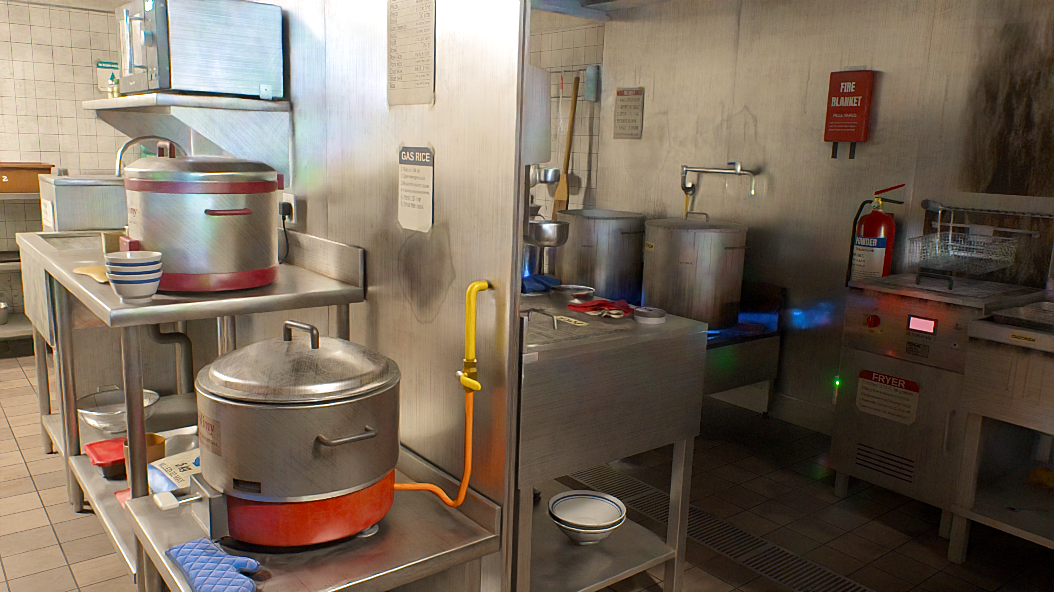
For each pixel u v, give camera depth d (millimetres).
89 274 2092
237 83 2264
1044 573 2429
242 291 1960
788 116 3587
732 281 3524
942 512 2633
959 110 3016
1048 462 2822
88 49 4688
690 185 4042
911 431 2657
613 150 4468
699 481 3020
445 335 1792
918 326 2607
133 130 2993
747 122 3760
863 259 3189
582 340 1793
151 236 1864
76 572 2248
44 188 3174
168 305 1780
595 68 4487
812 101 3488
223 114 2243
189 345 3232
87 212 3061
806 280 3591
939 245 2946
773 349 3680
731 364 3497
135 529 1701
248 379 1517
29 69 4525
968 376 2373
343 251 2119
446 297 1775
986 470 2683
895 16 3173
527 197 1715
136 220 1882
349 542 1622
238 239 1908
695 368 2020
